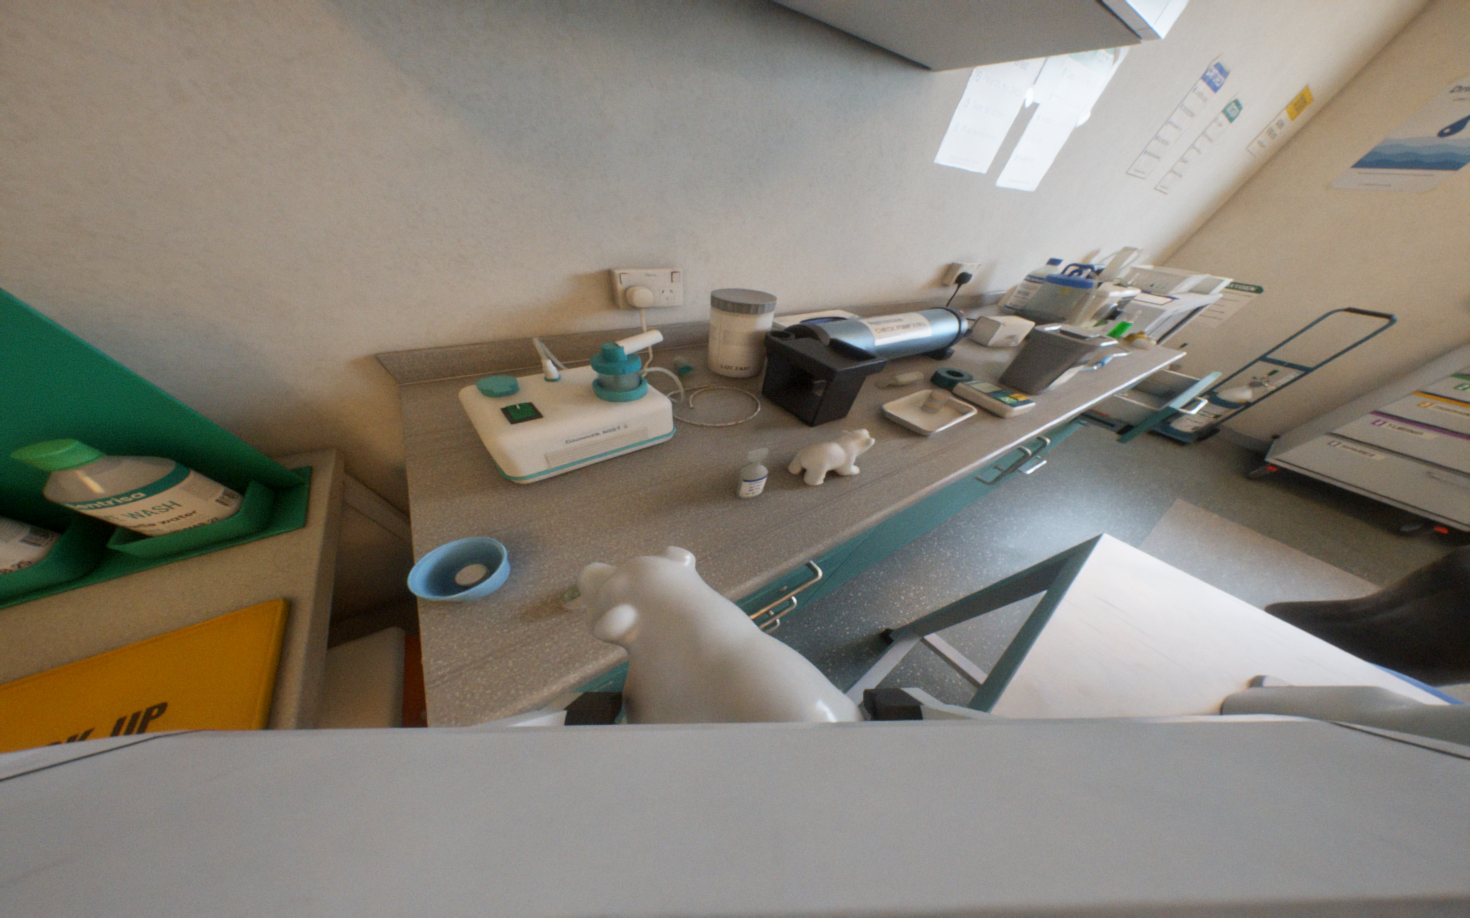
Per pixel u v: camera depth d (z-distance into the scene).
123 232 0.331
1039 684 0.333
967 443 0.533
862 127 0.612
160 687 0.297
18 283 0.323
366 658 0.588
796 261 0.751
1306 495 1.853
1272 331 1.971
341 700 0.541
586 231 0.518
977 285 1.214
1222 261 2.002
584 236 0.522
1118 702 0.327
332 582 0.436
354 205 0.390
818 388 0.620
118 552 0.385
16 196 0.295
